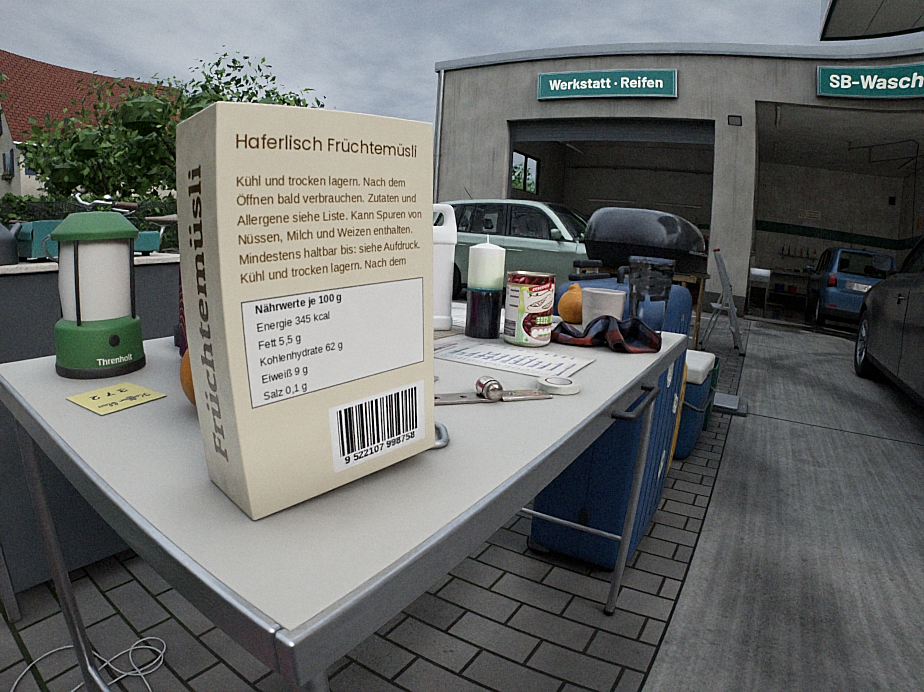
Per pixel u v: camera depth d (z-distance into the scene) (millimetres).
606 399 538
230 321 237
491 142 9912
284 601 204
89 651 592
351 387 300
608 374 647
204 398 277
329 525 271
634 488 1084
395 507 297
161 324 1158
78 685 757
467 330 846
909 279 2741
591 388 578
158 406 424
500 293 833
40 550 917
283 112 234
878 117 7185
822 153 10541
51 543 543
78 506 998
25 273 844
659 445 1335
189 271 259
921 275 2556
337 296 281
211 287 239
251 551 237
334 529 267
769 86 7045
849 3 4667
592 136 9102
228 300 234
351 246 282
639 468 1073
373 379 311
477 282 819
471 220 7253
